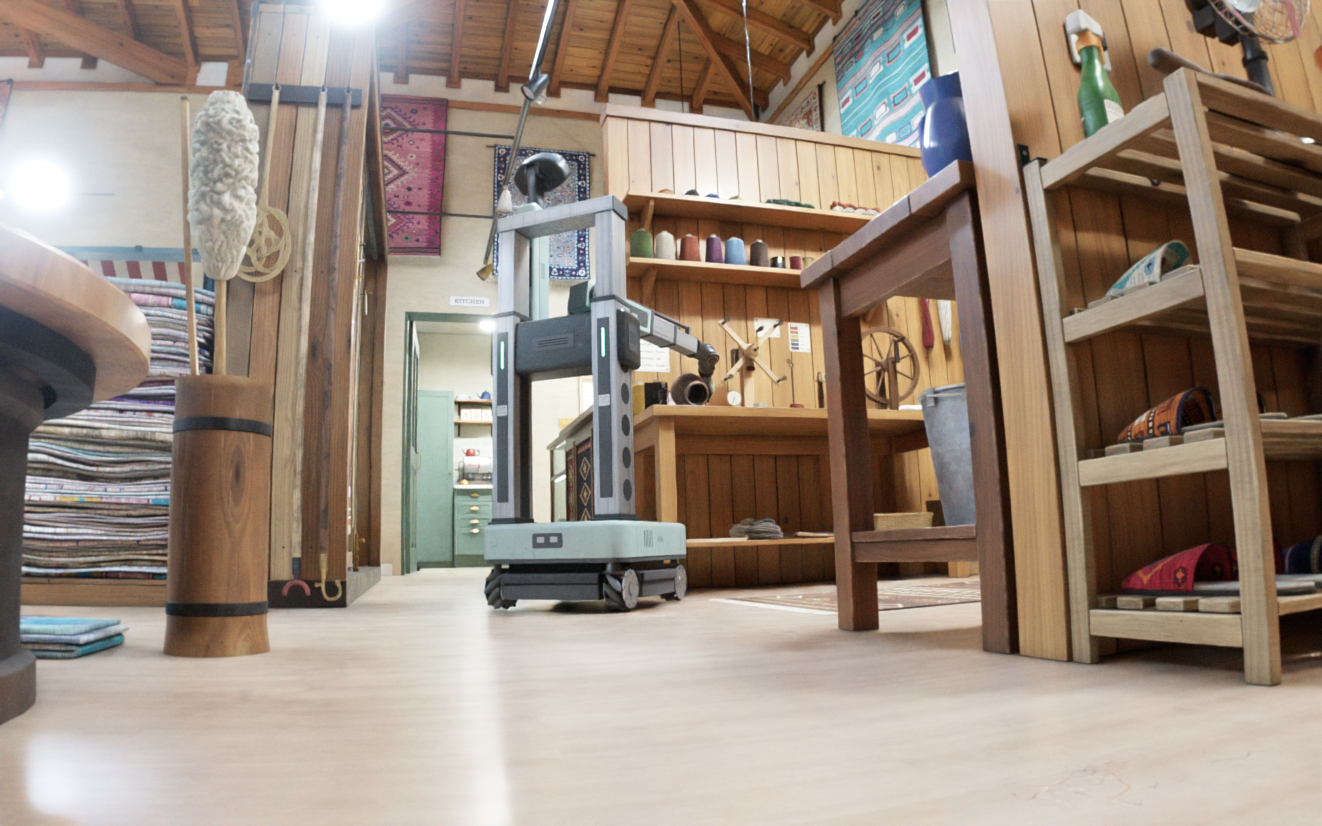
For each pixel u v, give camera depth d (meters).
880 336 4.078
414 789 0.592
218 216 1.350
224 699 0.939
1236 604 0.835
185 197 1.399
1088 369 1.132
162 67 6.140
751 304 3.910
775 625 1.804
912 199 1.382
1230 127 0.973
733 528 3.486
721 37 6.903
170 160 6.222
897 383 3.707
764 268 3.732
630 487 2.426
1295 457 1.177
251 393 1.437
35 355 0.732
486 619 2.158
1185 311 1.058
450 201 6.809
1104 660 1.032
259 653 1.385
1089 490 1.098
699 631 1.738
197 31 6.195
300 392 2.624
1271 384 1.251
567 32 6.624
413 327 6.805
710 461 3.726
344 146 2.793
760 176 4.043
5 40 5.864
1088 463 1.030
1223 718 0.654
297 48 2.861
